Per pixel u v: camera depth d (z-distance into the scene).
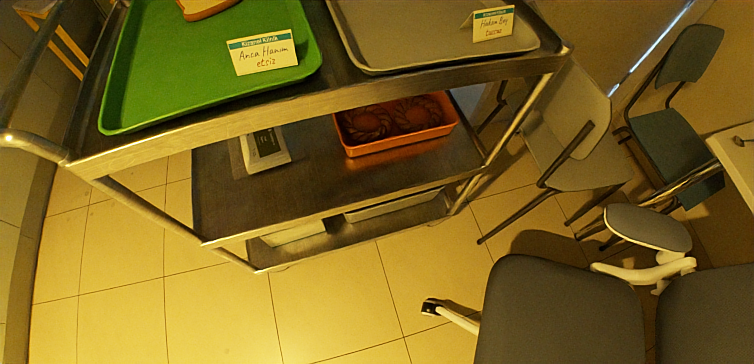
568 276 0.620
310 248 0.970
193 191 0.642
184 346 0.932
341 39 0.403
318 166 0.709
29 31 1.031
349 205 0.646
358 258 1.112
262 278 1.061
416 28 0.420
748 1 0.680
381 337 0.989
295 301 1.031
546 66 0.401
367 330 0.998
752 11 0.679
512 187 1.279
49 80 1.175
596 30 0.976
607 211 0.502
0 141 0.212
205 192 0.665
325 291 1.052
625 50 1.130
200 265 1.067
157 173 1.238
